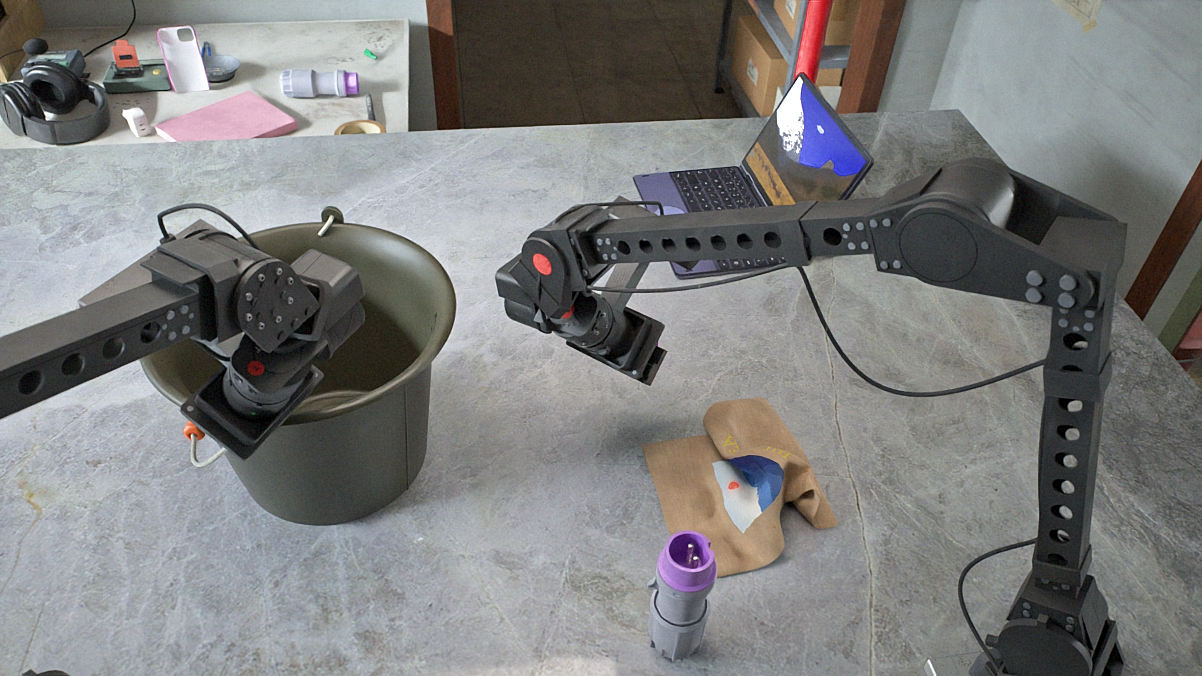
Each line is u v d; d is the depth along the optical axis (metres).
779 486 1.048
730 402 1.167
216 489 1.087
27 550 1.016
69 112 1.955
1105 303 0.613
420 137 1.687
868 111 2.772
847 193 1.366
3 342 0.544
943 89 2.724
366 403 0.880
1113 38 2.004
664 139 1.715
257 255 0.663
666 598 0.881
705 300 1.377
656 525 1.074
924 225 0.629
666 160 1.662
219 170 1.582
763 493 1.047
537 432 1.172
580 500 1.096
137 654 0.933
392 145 1.663
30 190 1.518
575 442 1.163
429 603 0.988
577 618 0.982
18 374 0.532
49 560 1.008
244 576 1.003
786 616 0.993
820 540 1.068
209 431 0.779
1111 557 1.066
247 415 0.783
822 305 1.379
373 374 1.189
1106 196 2.064
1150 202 1.932
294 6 2.319
